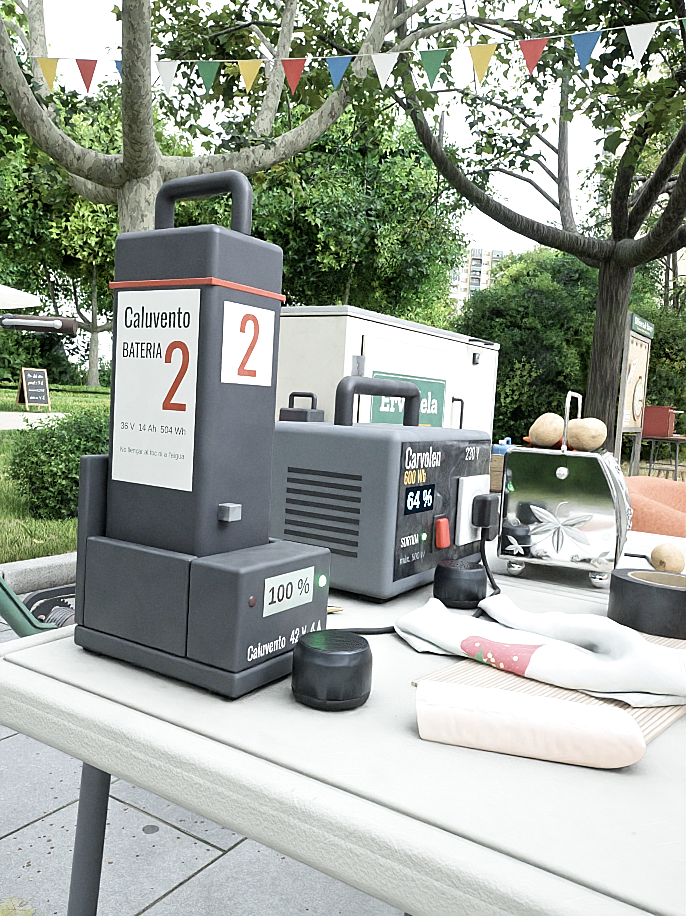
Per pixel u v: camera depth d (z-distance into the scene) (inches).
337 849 15.89
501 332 479.71
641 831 16.03
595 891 14.19
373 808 16.25
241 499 23.71
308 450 33.54
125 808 68.36
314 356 90.66
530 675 24.00
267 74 362.23
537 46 221.13
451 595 32.41
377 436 31.66
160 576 22.49
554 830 15.83
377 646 26.92
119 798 69.93
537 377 459.09
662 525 99.03
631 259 393.55
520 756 19.07
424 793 16.97
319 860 16.15
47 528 174.42
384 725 20.39
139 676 22.86
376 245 1080.25
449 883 14.55
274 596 22.14
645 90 291.72
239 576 20.86
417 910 14.94
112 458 24.28
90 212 1093.41
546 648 24.78
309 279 1046.68
